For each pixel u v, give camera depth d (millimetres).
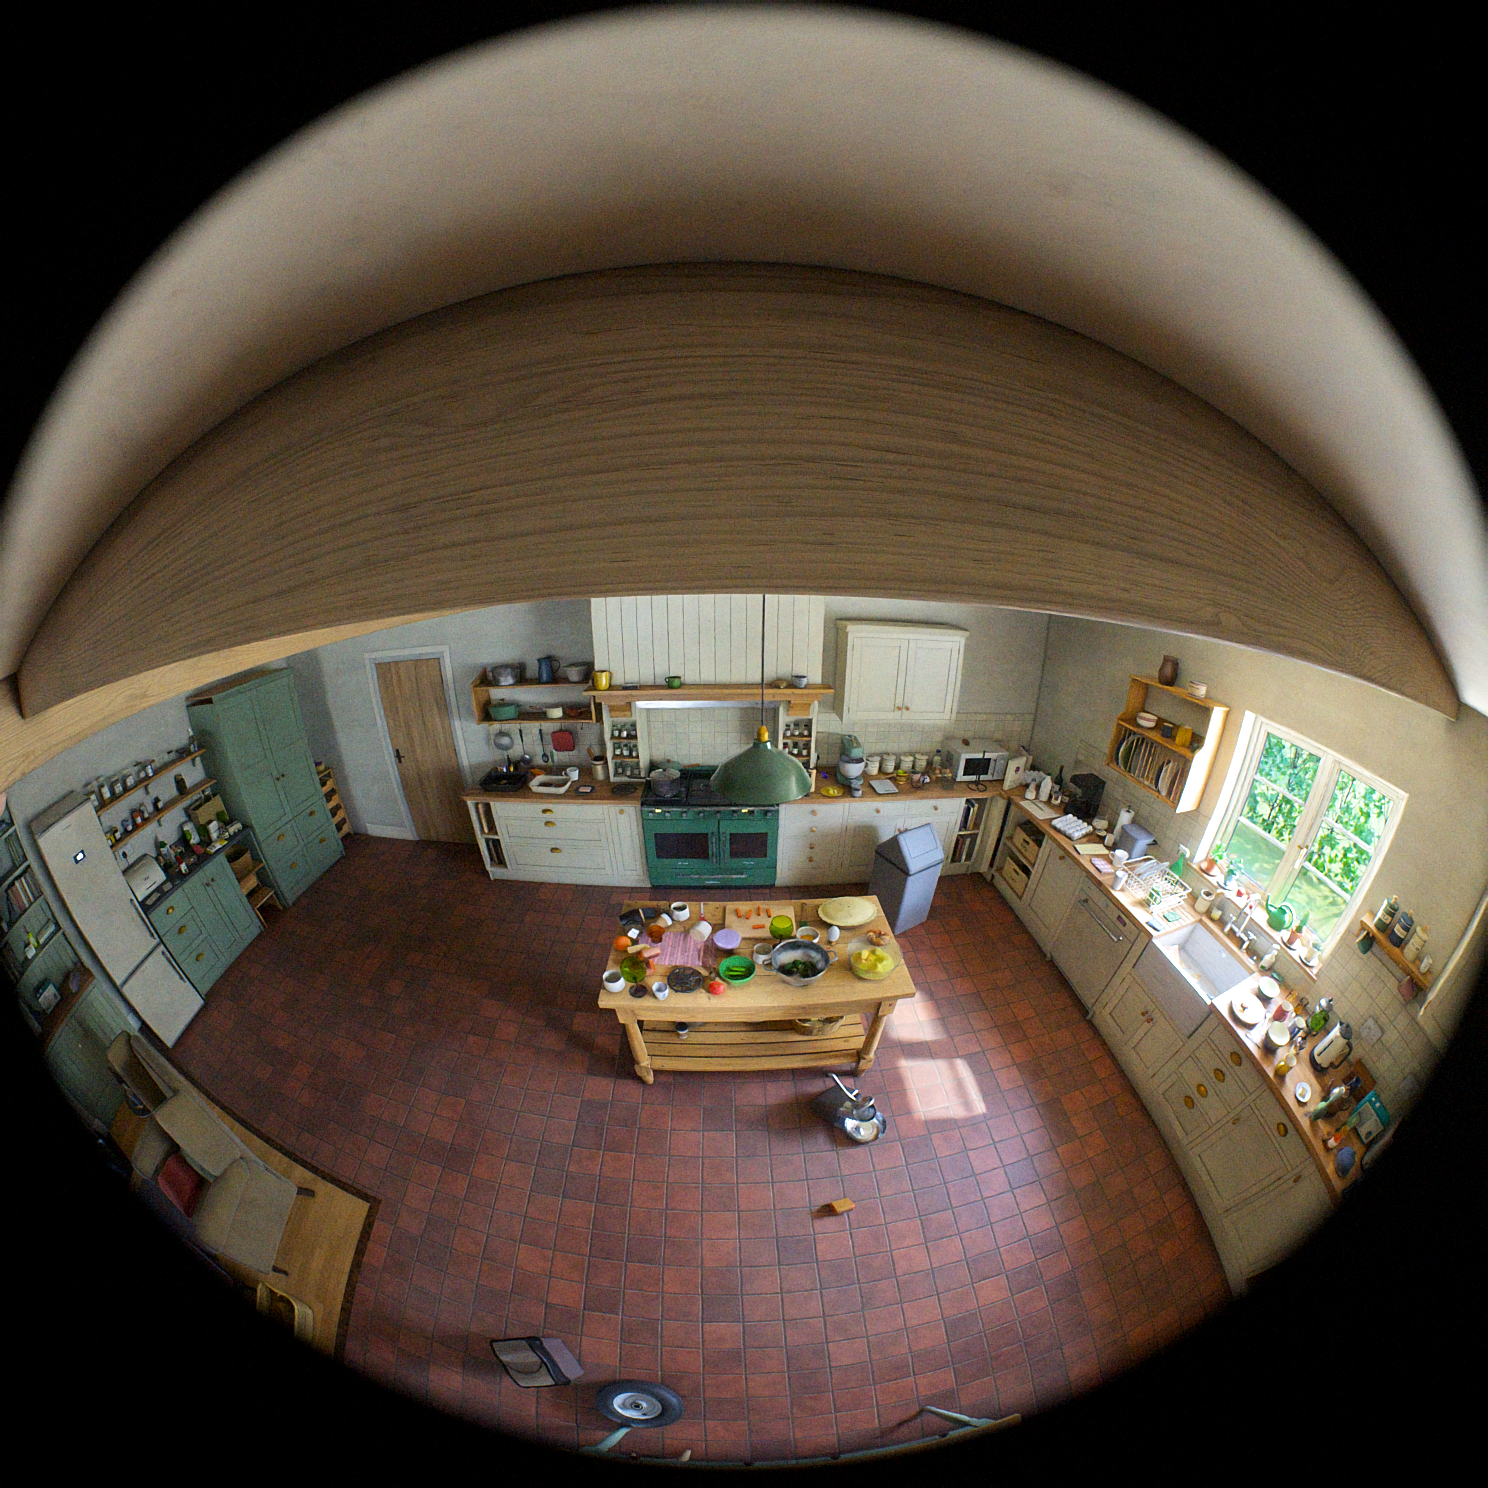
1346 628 103
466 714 3711
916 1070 2038
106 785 1107
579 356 80
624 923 2074
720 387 85
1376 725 719
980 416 87
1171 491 90
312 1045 1651
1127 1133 1241
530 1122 1658
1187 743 2004
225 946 1902
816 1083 2023
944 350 80
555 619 3468
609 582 101
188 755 2038
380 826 4092
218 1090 916
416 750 3815
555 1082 1938
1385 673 113
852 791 3423
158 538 75
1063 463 90
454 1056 1957
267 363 54
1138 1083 1492
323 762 3820
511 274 64
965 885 3672
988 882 3681
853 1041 2085
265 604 94
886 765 3813
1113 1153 1161
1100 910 2213
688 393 85
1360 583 93
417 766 3873
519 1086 1866
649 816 3411
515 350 77
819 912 2137
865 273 73
